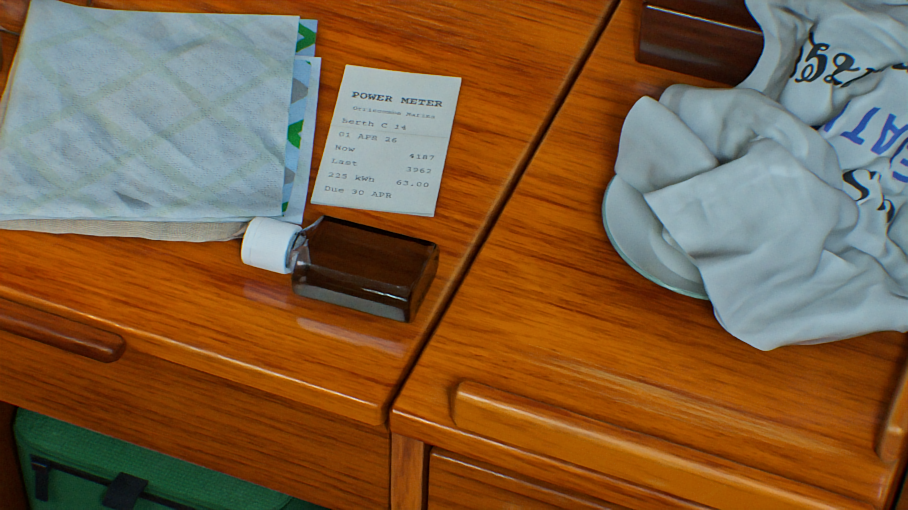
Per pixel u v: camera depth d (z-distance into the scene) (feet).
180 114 3.517
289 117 3.529
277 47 3.641
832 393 3.194
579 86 3.632
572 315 3.285
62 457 4.702
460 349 3.234
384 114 3.570
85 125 3.495
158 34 3.662
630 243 3.310
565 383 3.194
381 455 3.313
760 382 3.205
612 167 3.503
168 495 4.657
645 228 3.369
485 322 3.271
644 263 3.277
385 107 3.581
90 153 3.452
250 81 3.574
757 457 3.110
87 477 4.706
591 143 3.540
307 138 3.506
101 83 3.562
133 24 3.683
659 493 3.065
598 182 3.479
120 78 3.572
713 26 3.554
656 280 3.230
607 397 3.178
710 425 3.148
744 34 3.545
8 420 4.854
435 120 3.562
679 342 3.254
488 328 3.263
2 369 3.538
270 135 3.494
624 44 3.706
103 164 3.435
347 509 3.462
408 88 3.612
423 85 3.617
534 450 3.088
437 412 3.152
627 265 3.358
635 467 3.029
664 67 3.658
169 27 3.680
